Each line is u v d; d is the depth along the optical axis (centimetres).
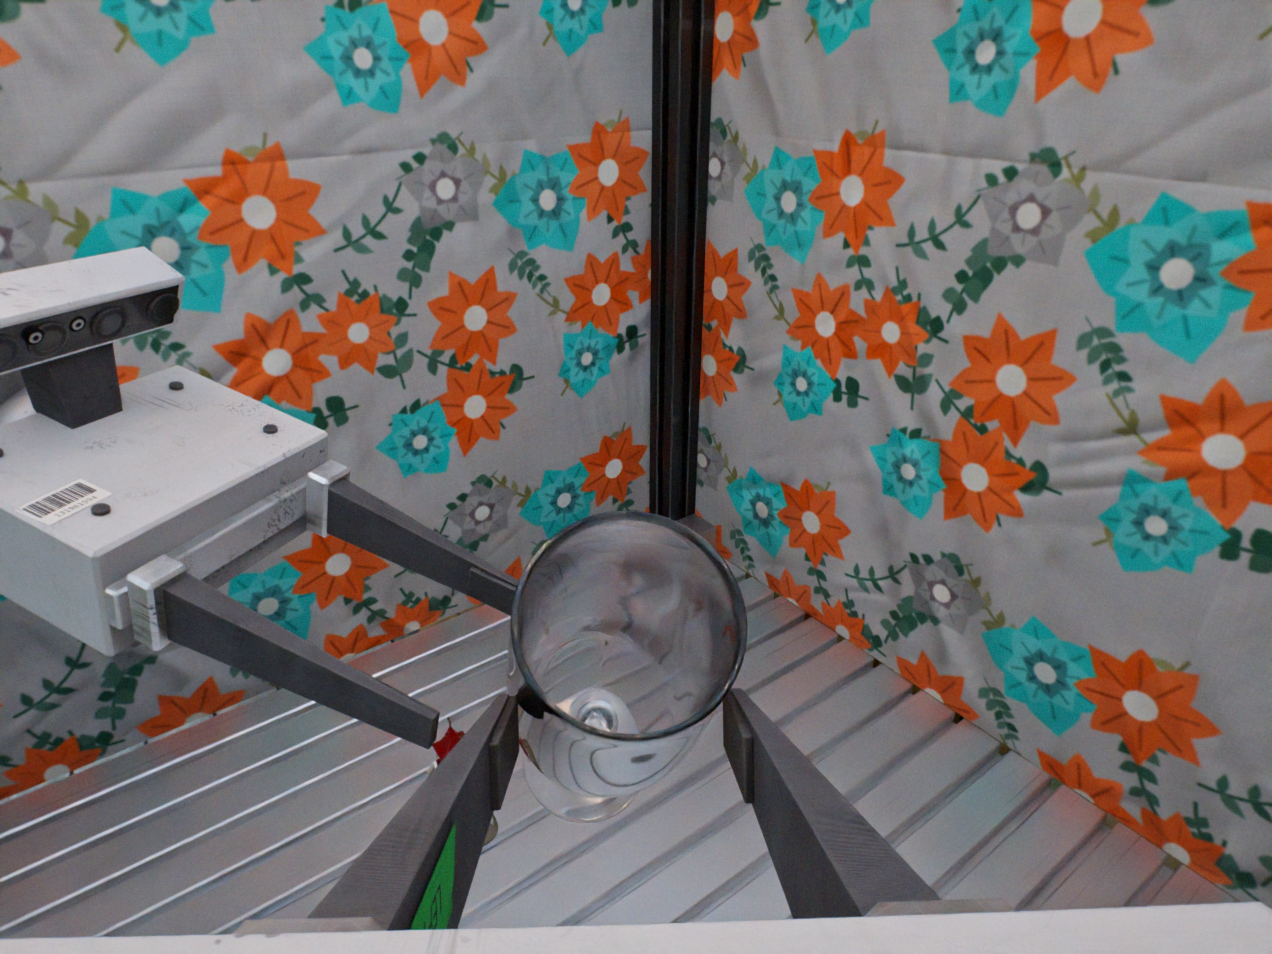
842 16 58.7
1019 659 62.8
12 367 28.1
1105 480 53.1
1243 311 44.0
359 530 34.1
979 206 54.5
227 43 52.0
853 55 58.9
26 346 28.1
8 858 57.9
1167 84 43.7
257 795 62.7
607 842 58.7
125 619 27.5
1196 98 42.8
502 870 56.8
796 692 72.2
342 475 34.4
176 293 32.9
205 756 66.2
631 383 84.7
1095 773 60.3
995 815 60.4
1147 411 49.6
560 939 6.6
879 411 66.9
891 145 58.6
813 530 77.8
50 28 46.5
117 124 50.2
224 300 58.0
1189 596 50.9
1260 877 52.4
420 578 78.3
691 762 65.2
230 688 70.7
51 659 60.6
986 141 52.8
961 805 61.2
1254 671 49.0
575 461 84.3
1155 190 45.7
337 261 61.7
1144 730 56.0
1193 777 54.1
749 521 85.6
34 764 62.9
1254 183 41.9
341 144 58.5
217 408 34.8
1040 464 56.5
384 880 10.0
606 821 60.3
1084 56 46.6
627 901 54.6
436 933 6.7
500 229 68.8
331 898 9.6
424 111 61.1
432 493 75.3
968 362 58.8
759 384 77.9
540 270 72.7
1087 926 6.5
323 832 59.7
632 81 70.7
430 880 10.7
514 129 66.0
